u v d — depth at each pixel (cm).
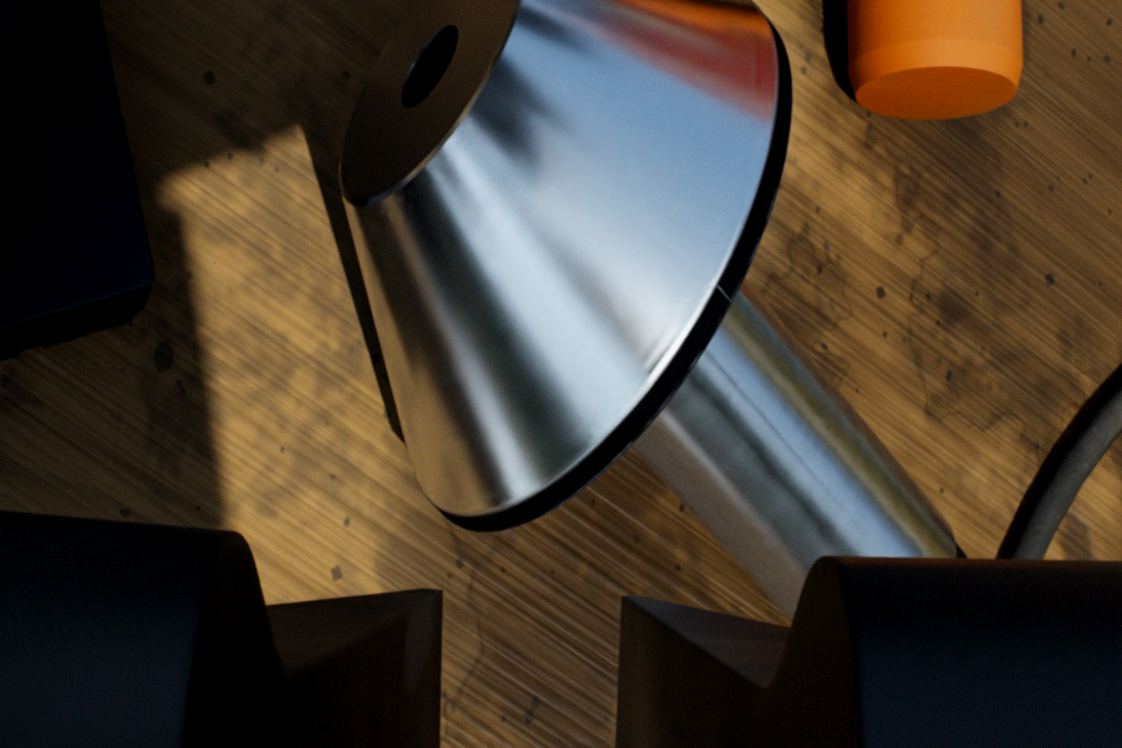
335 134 43.5
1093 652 9.8
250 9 43.3
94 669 9.6
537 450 36.9
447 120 36.6
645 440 40.5
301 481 42.0
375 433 42.7
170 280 41.8
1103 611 10.0
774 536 41.4
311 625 13.9
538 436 36.9
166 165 42.1
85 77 39.5
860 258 47.3
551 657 43.3
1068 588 10.1
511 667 42.9
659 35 37.4
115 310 39.8
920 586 10.0
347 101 43.7
